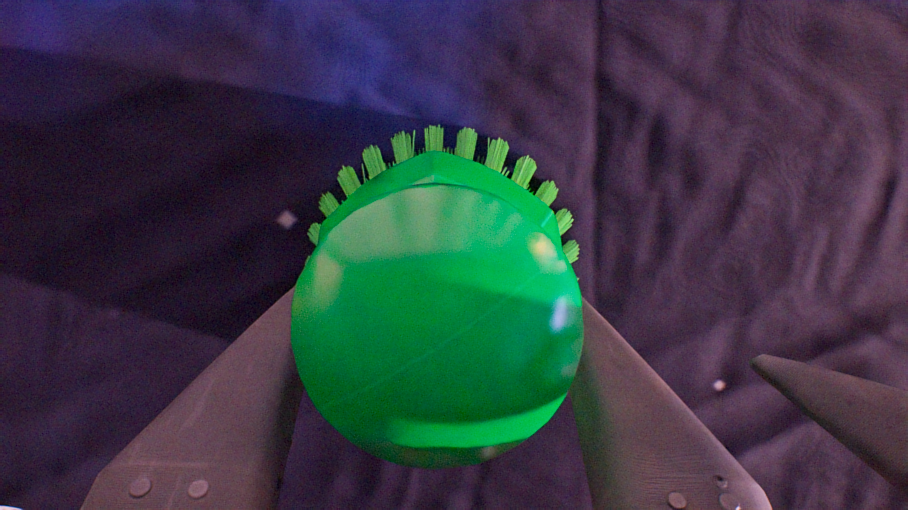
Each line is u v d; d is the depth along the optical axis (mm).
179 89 229
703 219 238
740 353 246
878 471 128
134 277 239
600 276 241
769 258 240
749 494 139
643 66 229
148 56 227
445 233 130
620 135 233
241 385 155
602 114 232
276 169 234
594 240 239
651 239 239
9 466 249
